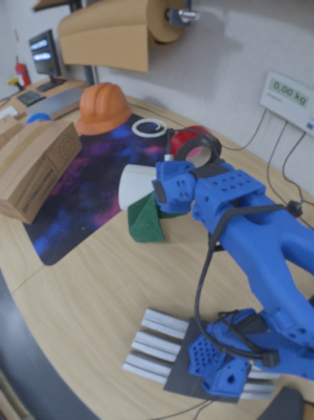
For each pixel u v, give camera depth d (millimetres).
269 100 352
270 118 424
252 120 476
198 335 249
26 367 798
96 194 447
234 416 180
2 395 547
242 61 360
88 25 364
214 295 317
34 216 409
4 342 870
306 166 420
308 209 419
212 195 116
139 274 343
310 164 405
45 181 423
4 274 331
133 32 318
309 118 298
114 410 200
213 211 116
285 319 62
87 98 536
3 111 839
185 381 208
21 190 348
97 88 537
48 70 830
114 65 453
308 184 446
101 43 407
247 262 94
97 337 277
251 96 422
